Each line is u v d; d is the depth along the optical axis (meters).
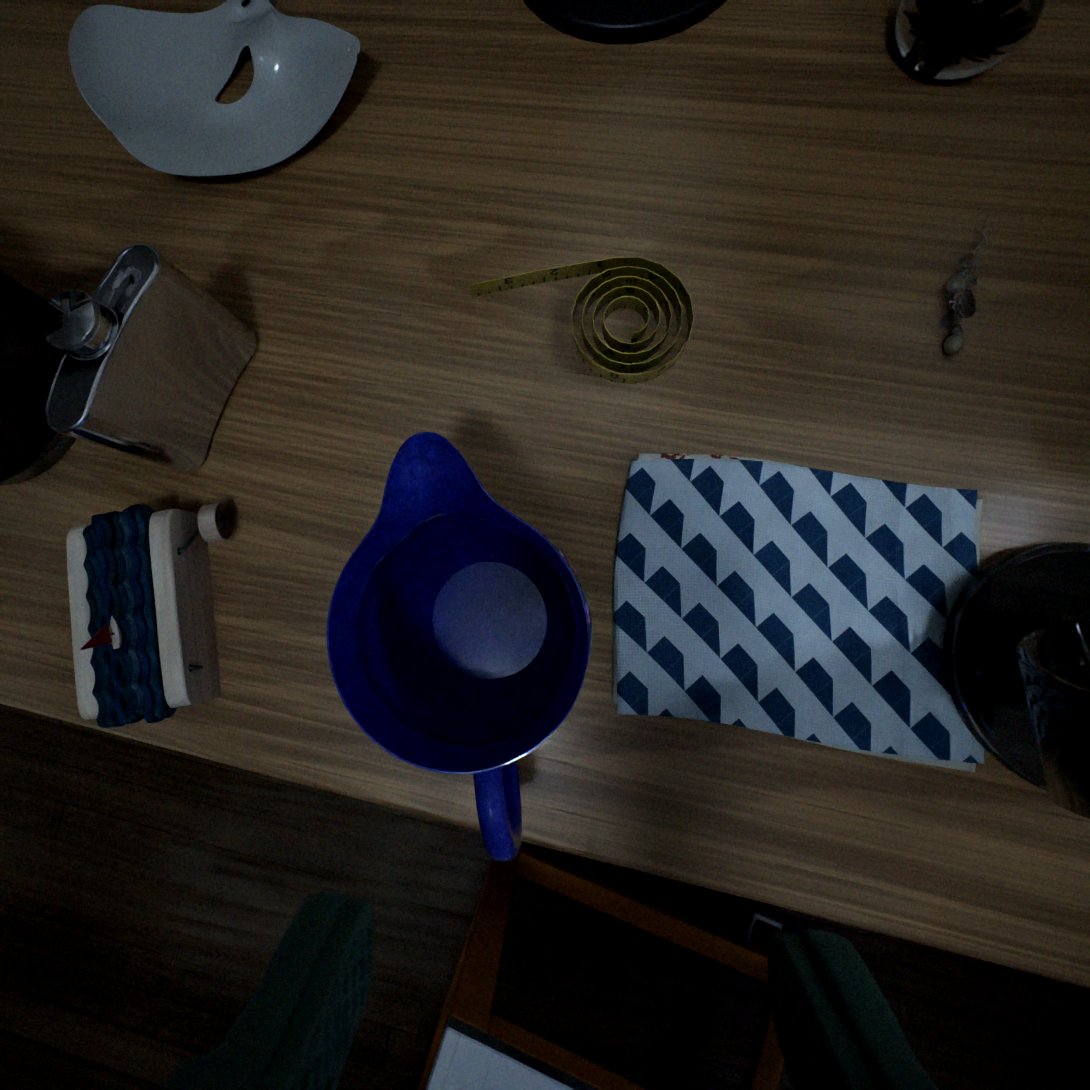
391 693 0.317
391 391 0.401
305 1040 0.087
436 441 0.263
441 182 0.419
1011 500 0.342
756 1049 0.788
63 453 0.421
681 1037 0.966
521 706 0.335
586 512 0.372
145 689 0.348
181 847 1.114
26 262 0.454
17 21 0.491
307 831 1.090
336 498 0.394
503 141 0.418
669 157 0.401
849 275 0.374
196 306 0.348
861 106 0.389
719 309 0.381
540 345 0.392
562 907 1.017
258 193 0.437
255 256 0.429
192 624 0.368
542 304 0.396
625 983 0.988
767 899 0.328
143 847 1.123
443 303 0.405
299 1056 0.085
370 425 0.399
